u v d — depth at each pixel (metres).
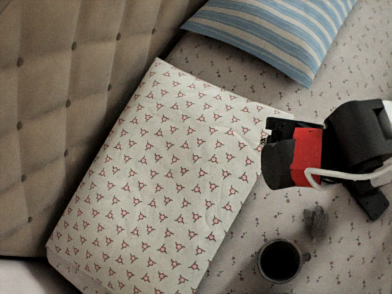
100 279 0.736
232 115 0.753
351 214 0.748
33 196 0.745
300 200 0.776
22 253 0.816
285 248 0.687
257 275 0.754
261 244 0.769
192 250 0.702
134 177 0.752
